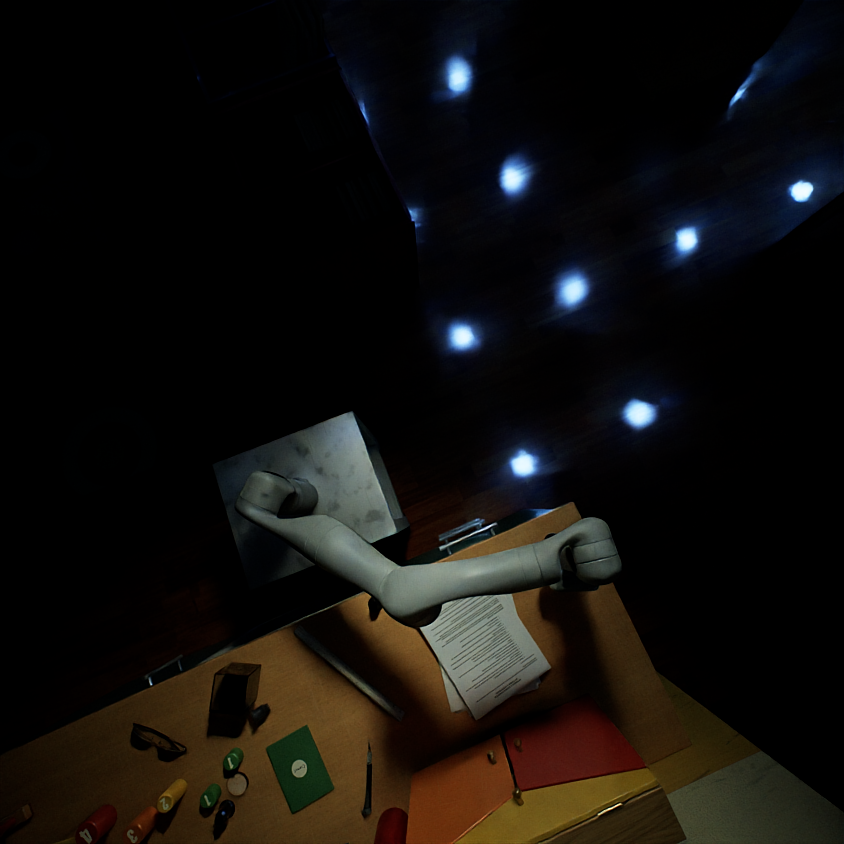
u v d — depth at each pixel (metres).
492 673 1.017
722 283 2.000
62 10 2.380
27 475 1.928
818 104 2.147
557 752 0.845
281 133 1.737
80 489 1.910
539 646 1.045
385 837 0.906
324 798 1.001
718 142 2.128
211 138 2.217
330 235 1.700
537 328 1.987
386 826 0.937
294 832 0.991
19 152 2.224
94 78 2.298
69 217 2.151
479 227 2.085
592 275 2.025
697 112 2.161
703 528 1.811
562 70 2.228
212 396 1.974
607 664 1.033
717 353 1.942
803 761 1.309
